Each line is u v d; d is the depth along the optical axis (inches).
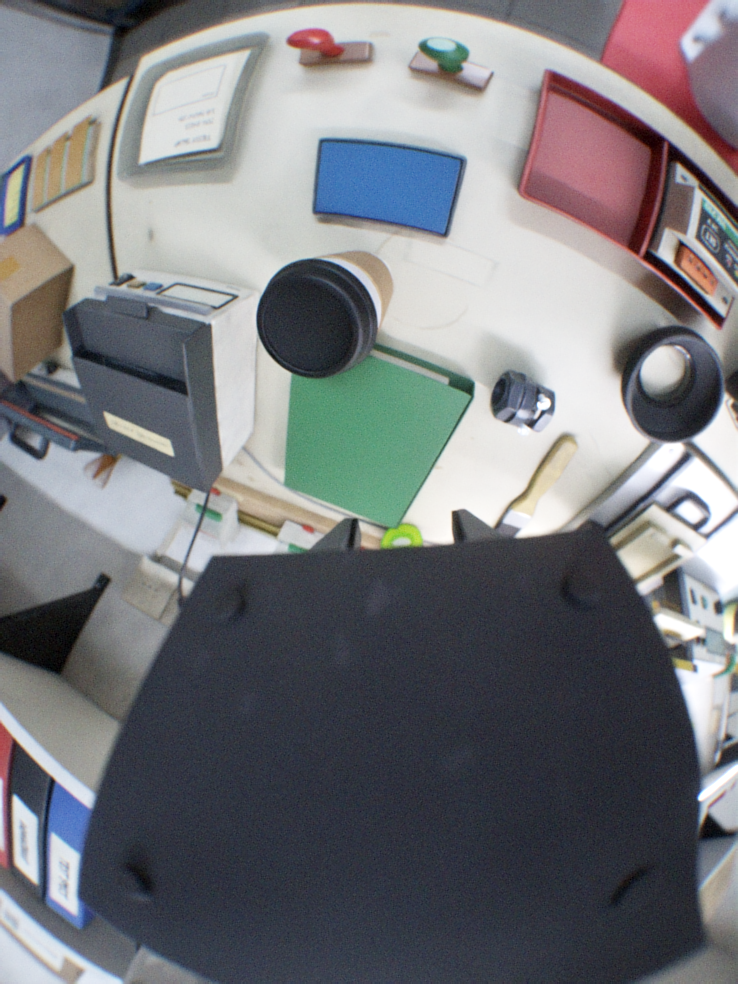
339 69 3.08
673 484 8.82
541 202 4.55
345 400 10.96
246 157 5.93
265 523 19.65
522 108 2.98
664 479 8.74
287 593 2.19
